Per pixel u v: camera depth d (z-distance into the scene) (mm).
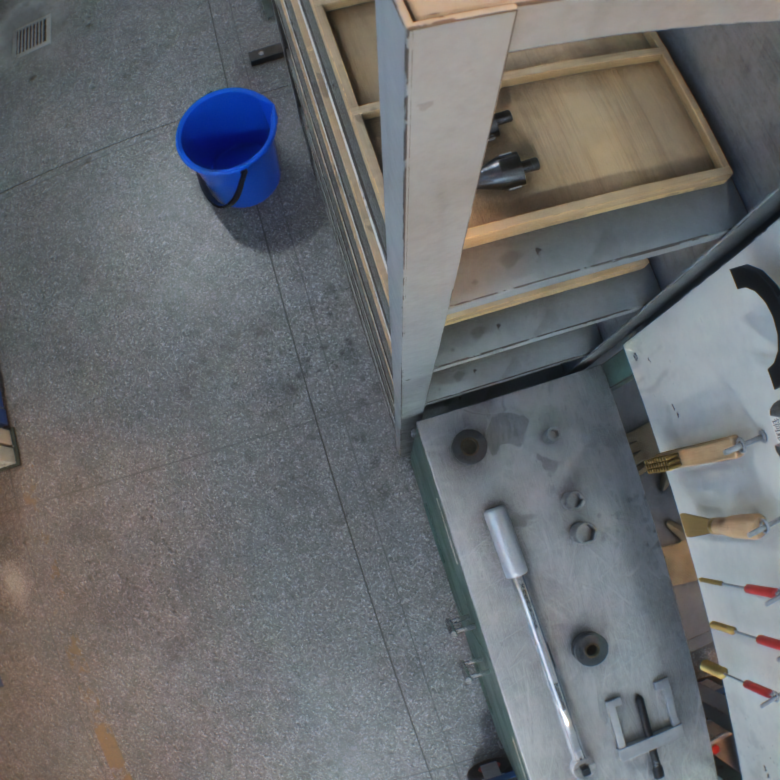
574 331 975
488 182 496
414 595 1705
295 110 1962
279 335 1831
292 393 1802
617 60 524
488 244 513
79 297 1856
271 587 1708
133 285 1861
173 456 1771
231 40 2019
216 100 1705
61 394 1803
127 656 1668
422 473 1276
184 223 1895
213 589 1706
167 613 1693
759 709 680
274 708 1646
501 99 528
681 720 913
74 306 1851
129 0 2070
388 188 330
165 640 1678
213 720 1637
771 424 557
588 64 522
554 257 511
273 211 1899
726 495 681
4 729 1610
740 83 463
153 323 1840
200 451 1774
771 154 461
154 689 1651
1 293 1862
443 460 992
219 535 1733
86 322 1842
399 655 1675
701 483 739
